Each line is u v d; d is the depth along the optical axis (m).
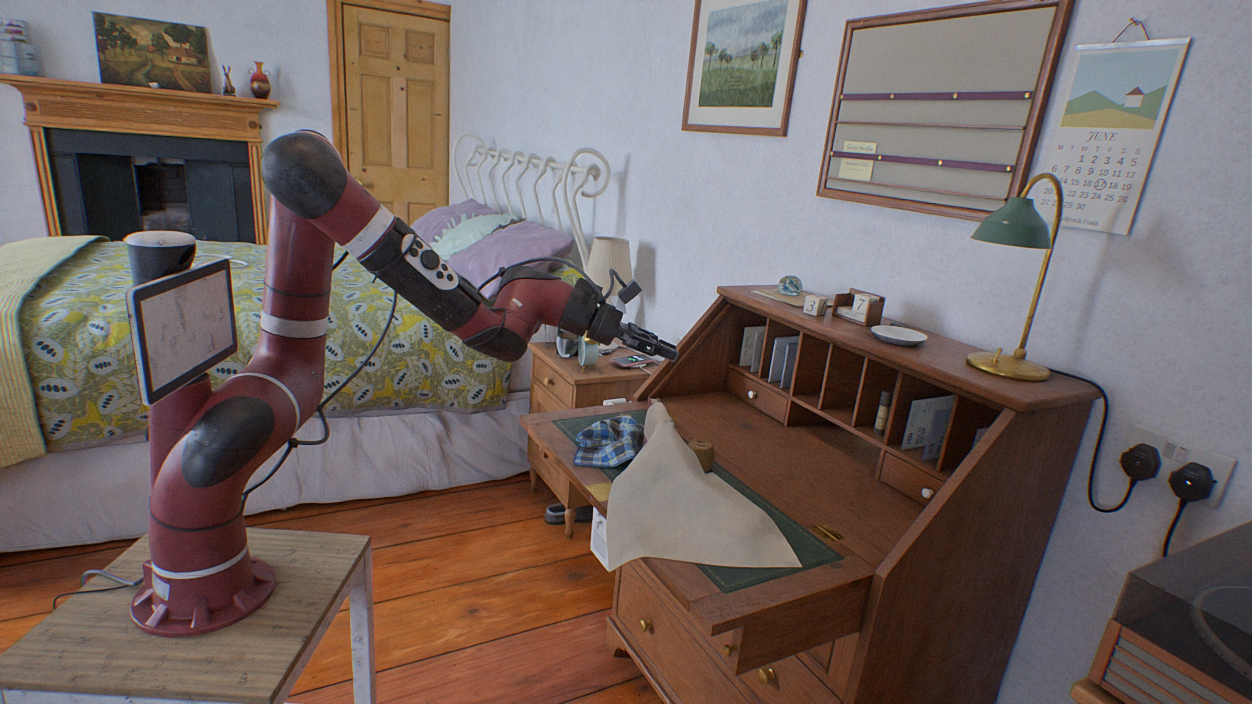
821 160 1.728
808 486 1.333
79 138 3.778
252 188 4.223
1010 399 1.078
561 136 3.097
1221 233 1.032
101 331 2.004
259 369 1.121
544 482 2.819
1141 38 1.103
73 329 1.987
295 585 1.202
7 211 3.750
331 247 1.174
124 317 2.052
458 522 2.478
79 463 2.079
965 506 1.093
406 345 2.402
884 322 1.500
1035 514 1.215
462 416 2.634
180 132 3.961
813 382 1.613
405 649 1.861
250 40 4.020
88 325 2.012
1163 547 1.102
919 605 1.124
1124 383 1.163
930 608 1.144
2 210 3.738
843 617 1.066
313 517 2.426
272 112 4.186
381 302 2.478
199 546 1.059
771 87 1.858
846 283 1.687
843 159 1.643
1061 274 1.240
